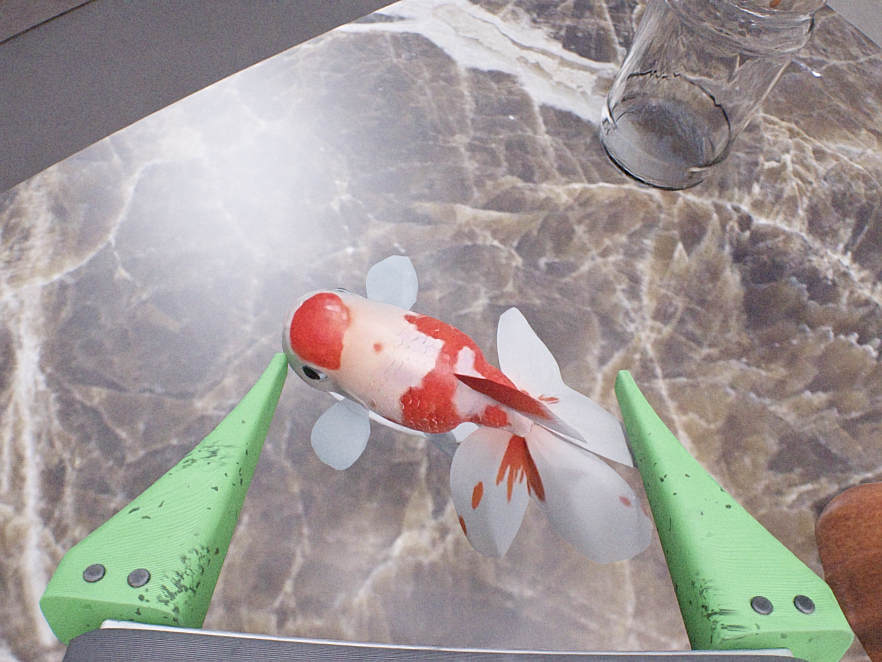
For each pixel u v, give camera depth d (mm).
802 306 402
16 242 365
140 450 322
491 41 476
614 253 403
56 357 338
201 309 359
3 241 364
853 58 525
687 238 414
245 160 406
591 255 400
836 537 318
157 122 413
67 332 345
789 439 361
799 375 379
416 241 392
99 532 131
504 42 477
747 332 388
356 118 429
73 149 1385
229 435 163
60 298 353
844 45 532
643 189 428
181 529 134
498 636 302
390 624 299
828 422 368
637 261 402
